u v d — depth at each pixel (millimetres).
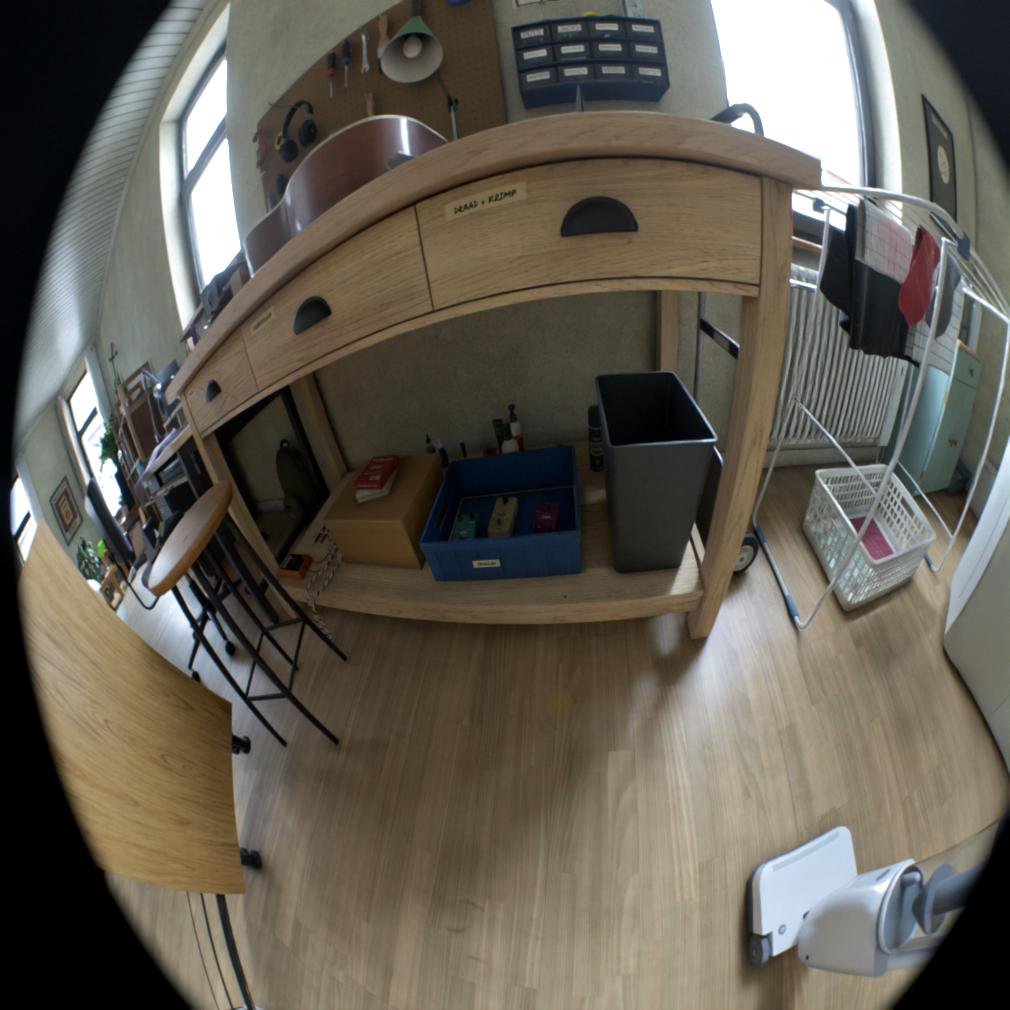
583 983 251
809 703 512
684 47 446
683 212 302
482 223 334
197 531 336
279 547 1292
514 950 314
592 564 763
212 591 369
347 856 421
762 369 385
